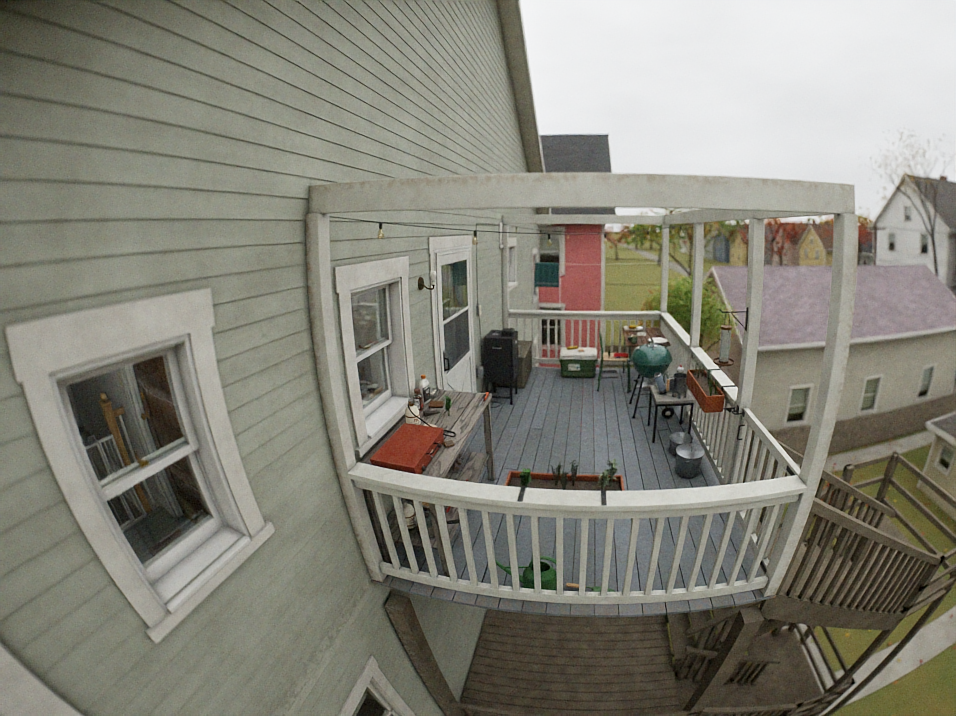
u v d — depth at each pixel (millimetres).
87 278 497
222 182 1064
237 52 1026
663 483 2938
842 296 1422
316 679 844
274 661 689
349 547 1600
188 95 839
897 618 1553
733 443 2528
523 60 5918
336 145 1798
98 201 534
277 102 1316
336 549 1487
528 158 8099
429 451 1971
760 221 2414
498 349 4582
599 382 5053
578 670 2929
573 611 1639
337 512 1587
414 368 2772
